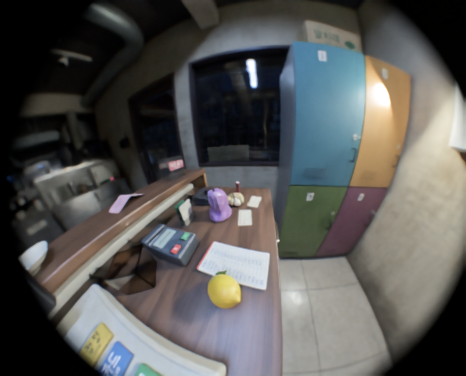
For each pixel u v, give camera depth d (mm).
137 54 567
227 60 752
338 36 246
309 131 493
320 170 564
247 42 591
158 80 815
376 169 473
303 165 575
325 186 601
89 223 158
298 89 414
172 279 184
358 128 417
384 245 466
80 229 131
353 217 649
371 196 551
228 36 574
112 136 1243
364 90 320
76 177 825
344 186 582
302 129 496
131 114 1043
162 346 52
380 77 252
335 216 674
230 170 1163
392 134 358
